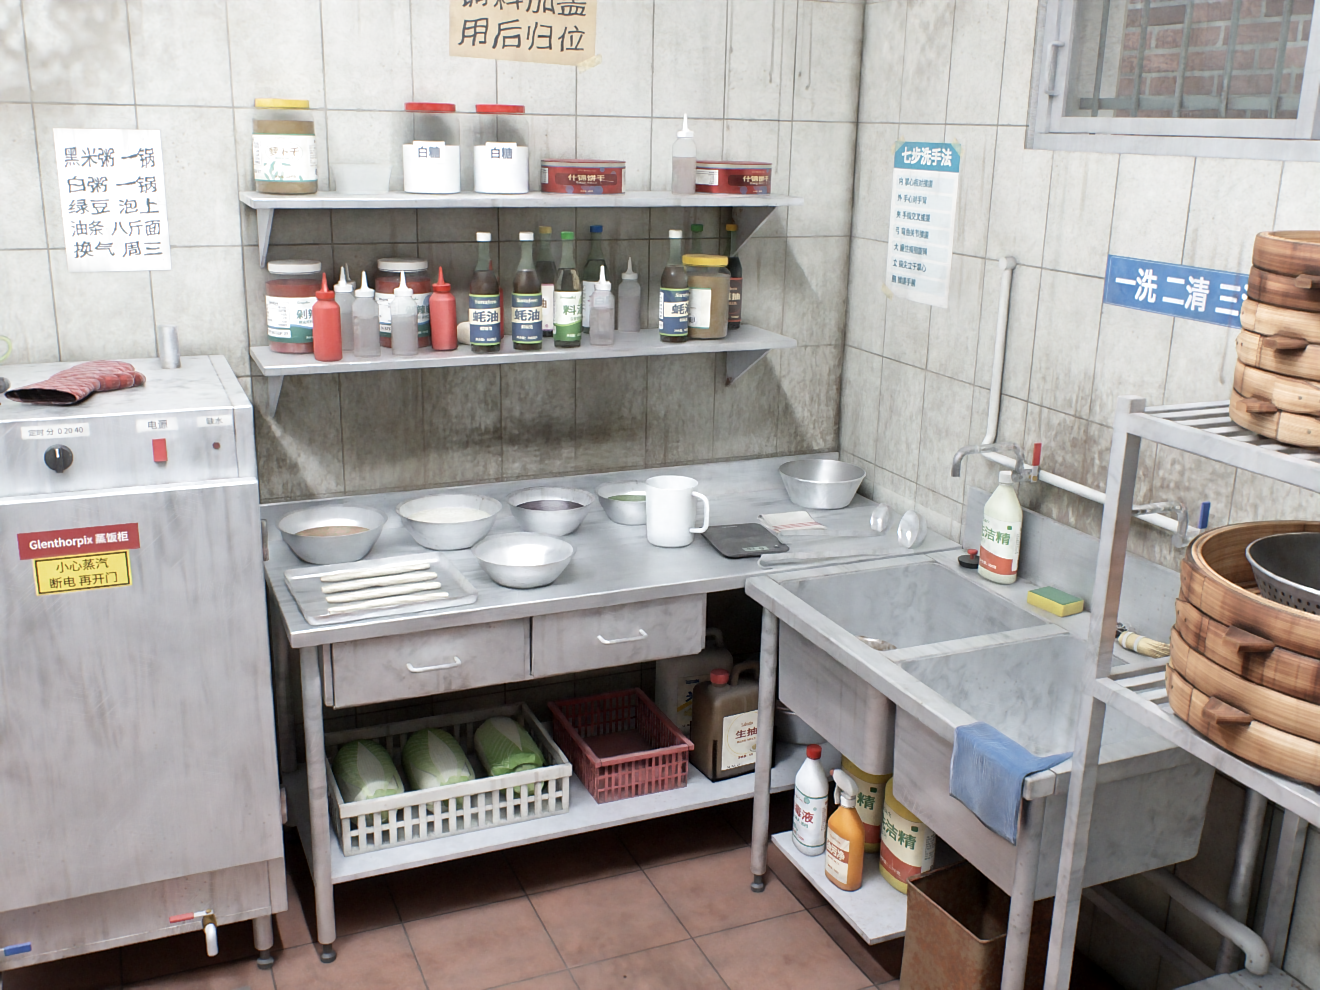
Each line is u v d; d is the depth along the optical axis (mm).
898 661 2469
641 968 2809
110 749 2426
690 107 3225
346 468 3119
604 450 3384
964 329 3081
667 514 3058
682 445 3474
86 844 2456
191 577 2400
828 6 3301
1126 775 2114
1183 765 2238
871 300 3443
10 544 2258
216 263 2875
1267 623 1648
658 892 3088
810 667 2772
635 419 3396
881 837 2889
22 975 2735
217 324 2910
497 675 2755
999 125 2892
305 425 3052
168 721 2456
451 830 2925
